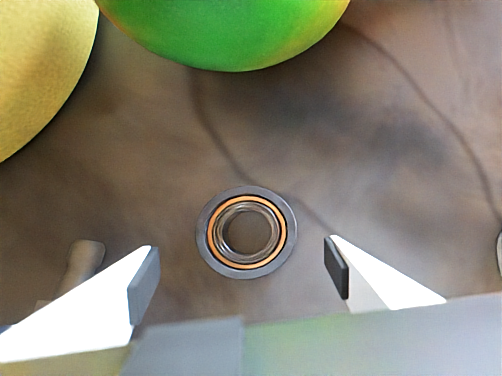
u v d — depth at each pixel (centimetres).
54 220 16.1
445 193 19.2
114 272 10.6
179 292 16.8
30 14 14.2
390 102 19.0
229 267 16.6
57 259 16.0
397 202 18.7
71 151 16.4
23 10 14.2
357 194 18.4
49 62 14.8
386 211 18.6
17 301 15.7
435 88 19.4
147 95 17.1
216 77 17.6
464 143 19.5
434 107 19.4
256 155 17.7
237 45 12.3
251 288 17.3
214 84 17.6
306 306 17.7
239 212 17.1
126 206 16.6
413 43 19.4
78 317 8.0
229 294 17.1
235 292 17.2
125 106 16.9
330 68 18.6
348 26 18.9
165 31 11.3
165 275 16.7
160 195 16.9
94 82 16.7
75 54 15.8
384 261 18.4
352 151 18.4
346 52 18.8
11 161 16.0
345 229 18.2
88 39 16.3
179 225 16.9
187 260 16.9
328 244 14.5
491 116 19.9
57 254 16.0
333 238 14.9
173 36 11.5
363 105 18.7
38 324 7.6
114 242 16.5
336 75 18.6
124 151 16.7
